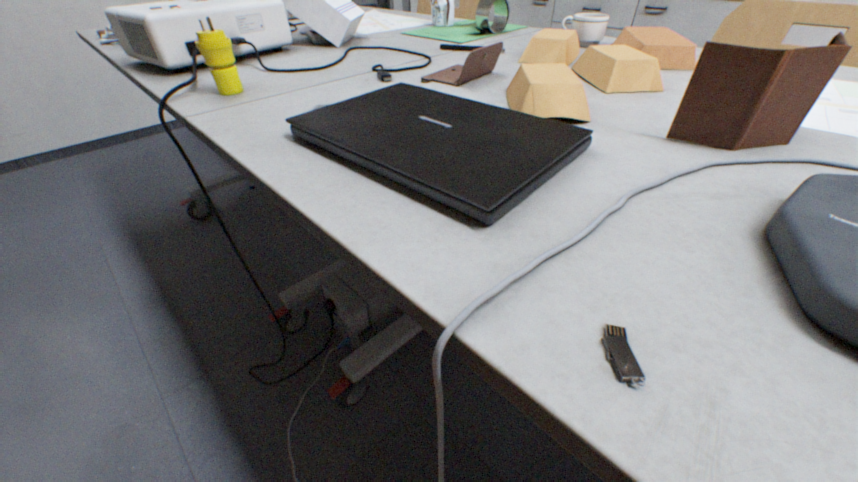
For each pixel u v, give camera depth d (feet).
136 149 7.314
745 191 1.154
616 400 0.632
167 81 2.289
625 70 1.922
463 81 2.098
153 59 2.382
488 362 0.702
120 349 3.597
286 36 2.836
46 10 6.099
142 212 5.512
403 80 2.208
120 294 4.183
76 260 4.667
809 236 0.819
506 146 1.257
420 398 3.147
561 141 1.281
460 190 1.034
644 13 6.301
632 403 0.628
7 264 4.631
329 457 2.793
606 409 0.621
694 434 0.586
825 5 2.694
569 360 0.695
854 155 1.332
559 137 1.308
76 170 6.641
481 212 1.009
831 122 1.574
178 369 3.411
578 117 1.592
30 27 6.062
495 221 1.053
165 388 3.264
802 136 1.470
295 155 1.420
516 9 7.890
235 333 3.722
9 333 3.776
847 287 0.697
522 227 1.028
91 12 6.464
